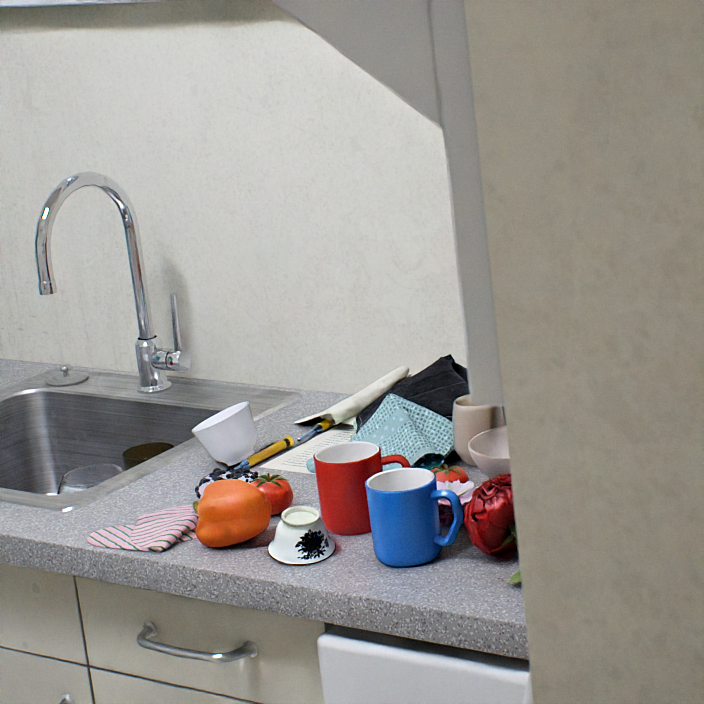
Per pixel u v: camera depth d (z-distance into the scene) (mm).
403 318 2925
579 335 705
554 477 727
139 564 2444
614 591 725
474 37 697
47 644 2646
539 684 756
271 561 2383
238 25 2958
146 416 3087
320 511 2460
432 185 2833
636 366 694
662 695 725
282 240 3018
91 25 3127
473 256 728
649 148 669
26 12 3200
